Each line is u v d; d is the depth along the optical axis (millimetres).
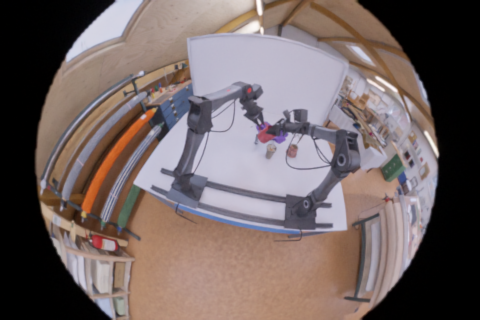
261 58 746
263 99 1065
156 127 1405
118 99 997
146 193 1454
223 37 634
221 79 979
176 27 716
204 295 730
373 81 2464
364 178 1706
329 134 321
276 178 696
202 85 1058
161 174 679
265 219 523
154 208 1338
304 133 479
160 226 1204
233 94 412
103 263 346
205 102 339
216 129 953
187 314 486
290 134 959
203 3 454
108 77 555
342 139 254
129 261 732
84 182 1181
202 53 773
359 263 704
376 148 1239
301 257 1021
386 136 2513
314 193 408
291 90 910
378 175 1749
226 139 883
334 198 604
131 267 736
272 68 797
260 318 505
